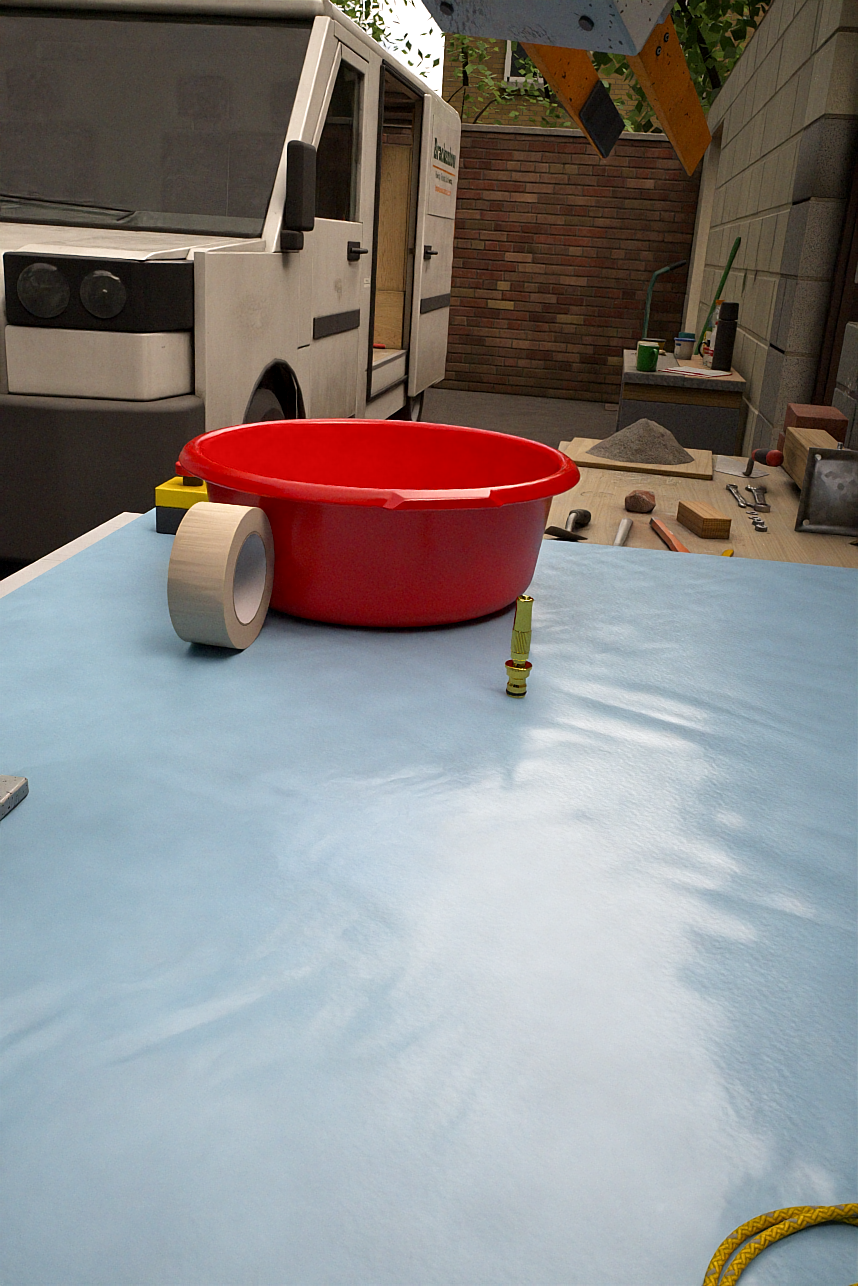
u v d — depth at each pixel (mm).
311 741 786
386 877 625
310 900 599
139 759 743
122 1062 474
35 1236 391
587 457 2305
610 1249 401
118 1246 389
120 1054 479
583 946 575
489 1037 504
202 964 541
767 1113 470
